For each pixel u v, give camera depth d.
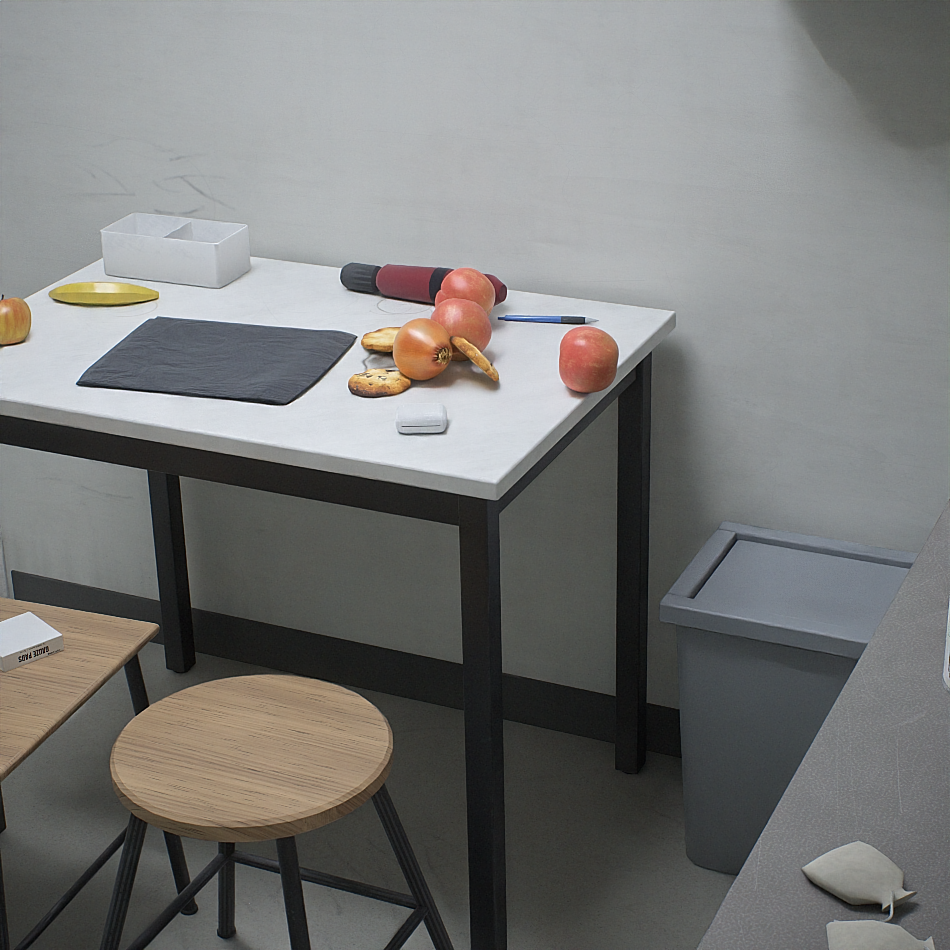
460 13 2.818
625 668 3.026
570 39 2.764
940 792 1.438
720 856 2.854
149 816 2.252
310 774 2.300
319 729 2.388
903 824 1.403
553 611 3.143
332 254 3.059
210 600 3.430
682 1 2.678
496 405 2.530
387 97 2.917
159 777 2.301
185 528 3.391
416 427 2.442
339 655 3.350
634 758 3.083
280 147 3.025
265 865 2.627
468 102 2.866
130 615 3.512
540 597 3.143
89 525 3.479
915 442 2.782
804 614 2.682
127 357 2.686
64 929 2.781
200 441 2.480
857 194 2.680
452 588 3.207
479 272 2.759
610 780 3.091
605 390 2.611
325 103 2.963
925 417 2.761
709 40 2.683
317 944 2.740
